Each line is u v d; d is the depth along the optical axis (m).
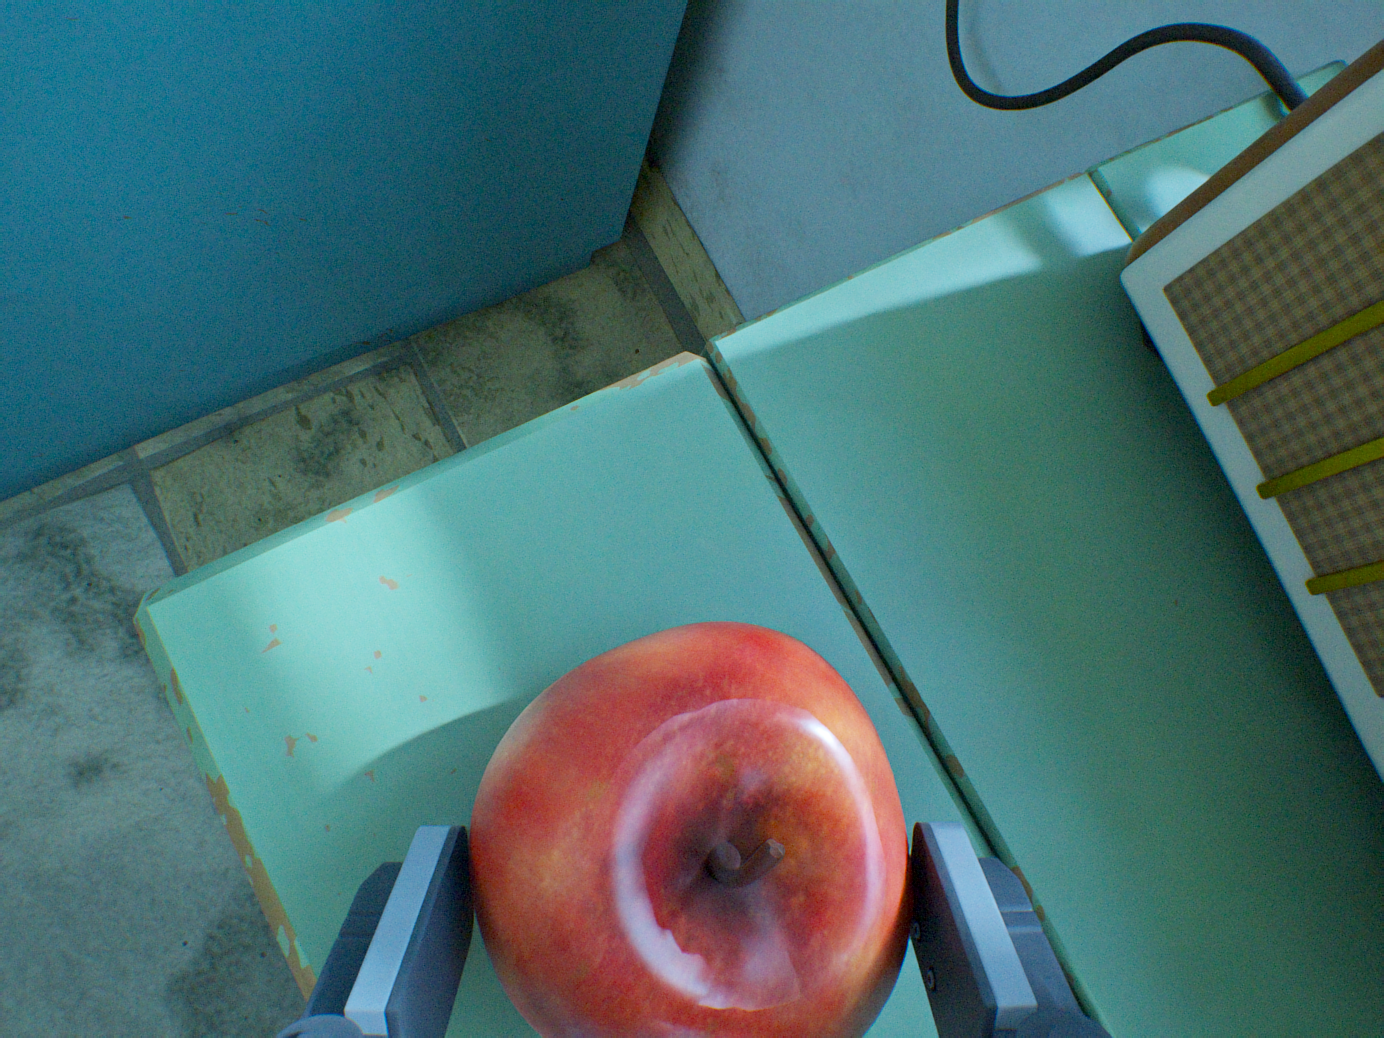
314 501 0.742
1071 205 0.253
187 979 0.628
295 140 0.497
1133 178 0.262
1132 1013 0.192
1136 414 0.238
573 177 0.682
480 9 0.481
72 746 0.653
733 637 0.145
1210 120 0.277
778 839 0.133
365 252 0.630
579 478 0.197
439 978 0.129
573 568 0.191
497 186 0.640
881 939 0.127
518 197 0.667
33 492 0.695
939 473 0.219
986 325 0.235
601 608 0.190
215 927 0.641
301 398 0.766
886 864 0.131
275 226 0.554
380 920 0.124
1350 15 0.316
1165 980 0.196
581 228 0.760
